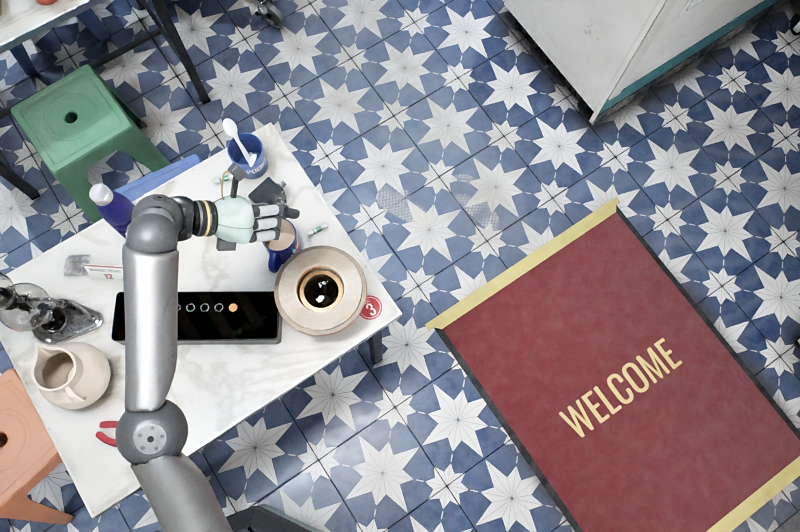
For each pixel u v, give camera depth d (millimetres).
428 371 2293
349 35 2663
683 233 2455
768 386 2303
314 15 2686
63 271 1590
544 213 2466
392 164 2509
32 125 2031
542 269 2400
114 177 2471
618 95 2411
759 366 2322
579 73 2436
